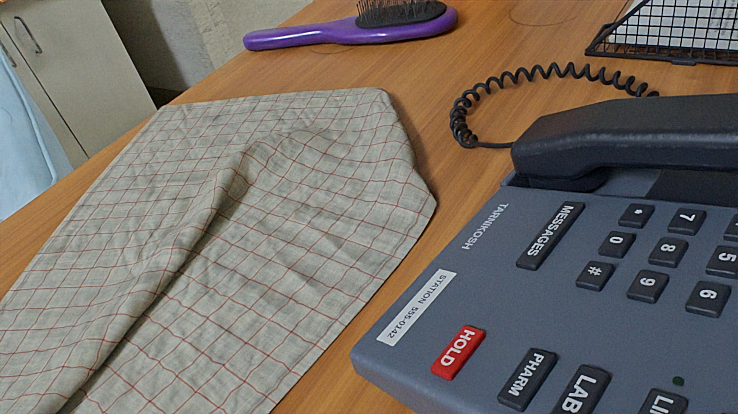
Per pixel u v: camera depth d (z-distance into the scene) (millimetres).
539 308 228
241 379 278
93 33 1695
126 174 459
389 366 236
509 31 508
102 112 1776
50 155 922
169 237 362
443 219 336
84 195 447
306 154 413
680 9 451
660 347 191
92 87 1730
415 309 258
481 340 225
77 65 1677
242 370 282
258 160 404
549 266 246
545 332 217
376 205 354
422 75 480
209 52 1905
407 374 228
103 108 1775
